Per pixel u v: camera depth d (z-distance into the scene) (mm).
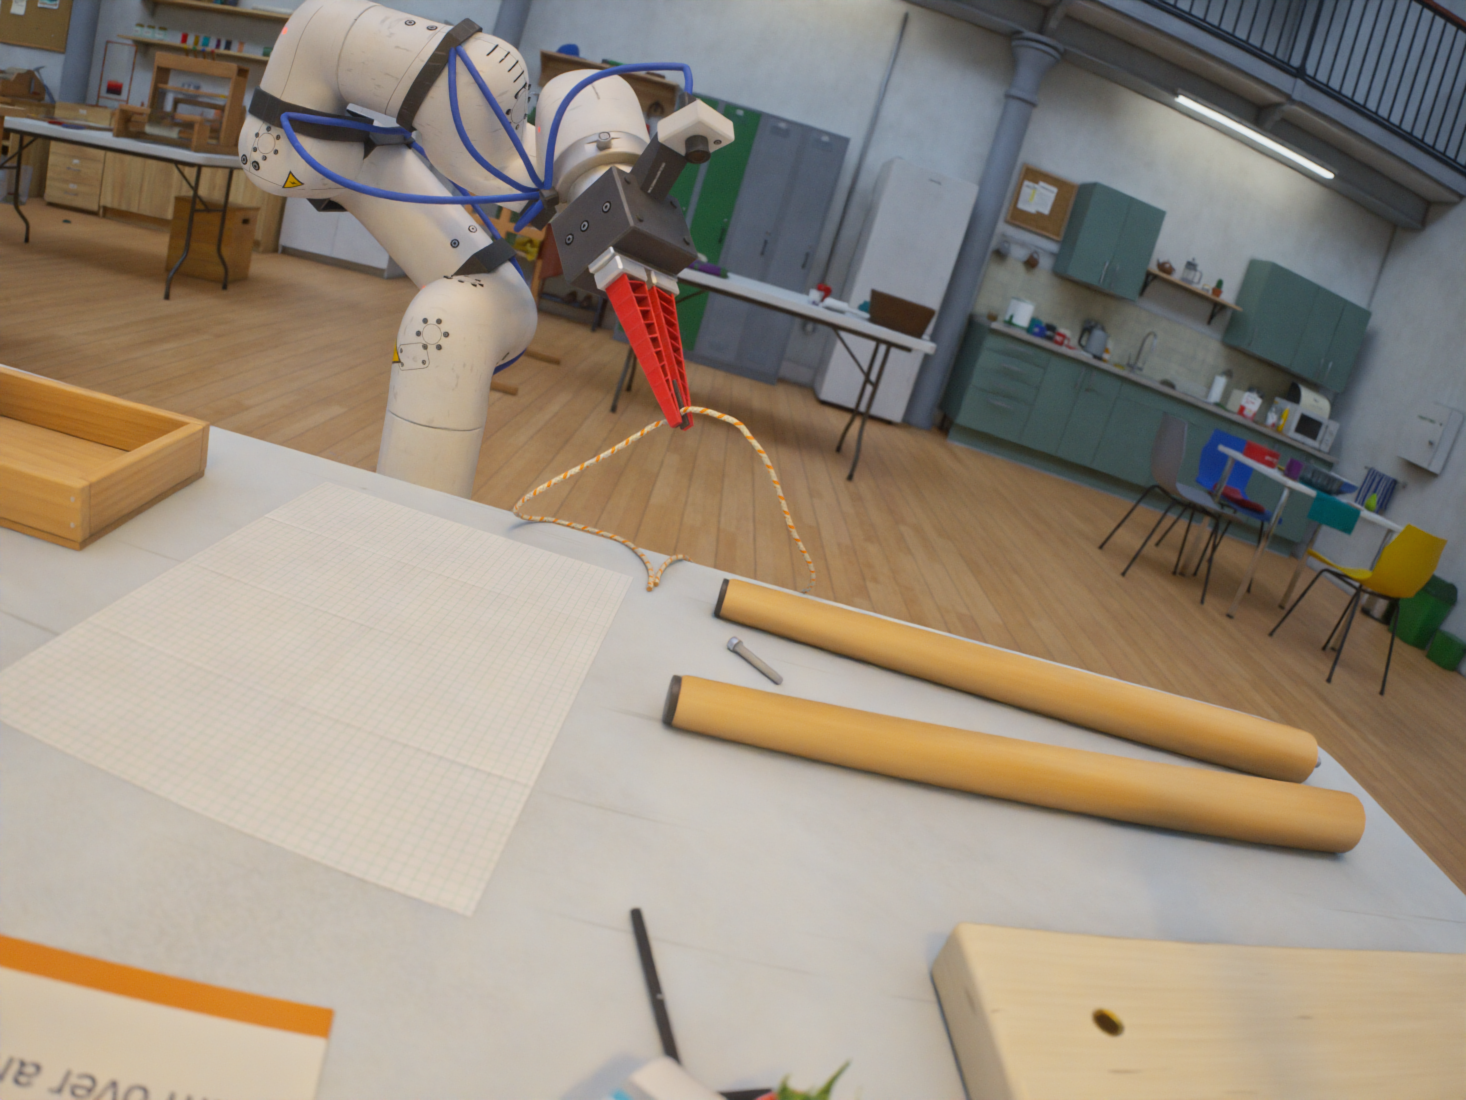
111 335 3025
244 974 206
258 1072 181
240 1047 185
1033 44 5330
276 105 553
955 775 398
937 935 308
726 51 5755
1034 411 6023
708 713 385
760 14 5658
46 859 212
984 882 346
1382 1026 264
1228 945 297
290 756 295
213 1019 189
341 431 2778
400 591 433
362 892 250
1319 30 7333
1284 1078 232
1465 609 4654
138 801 247
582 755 354
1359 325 5944
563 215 553
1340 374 6086
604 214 528
